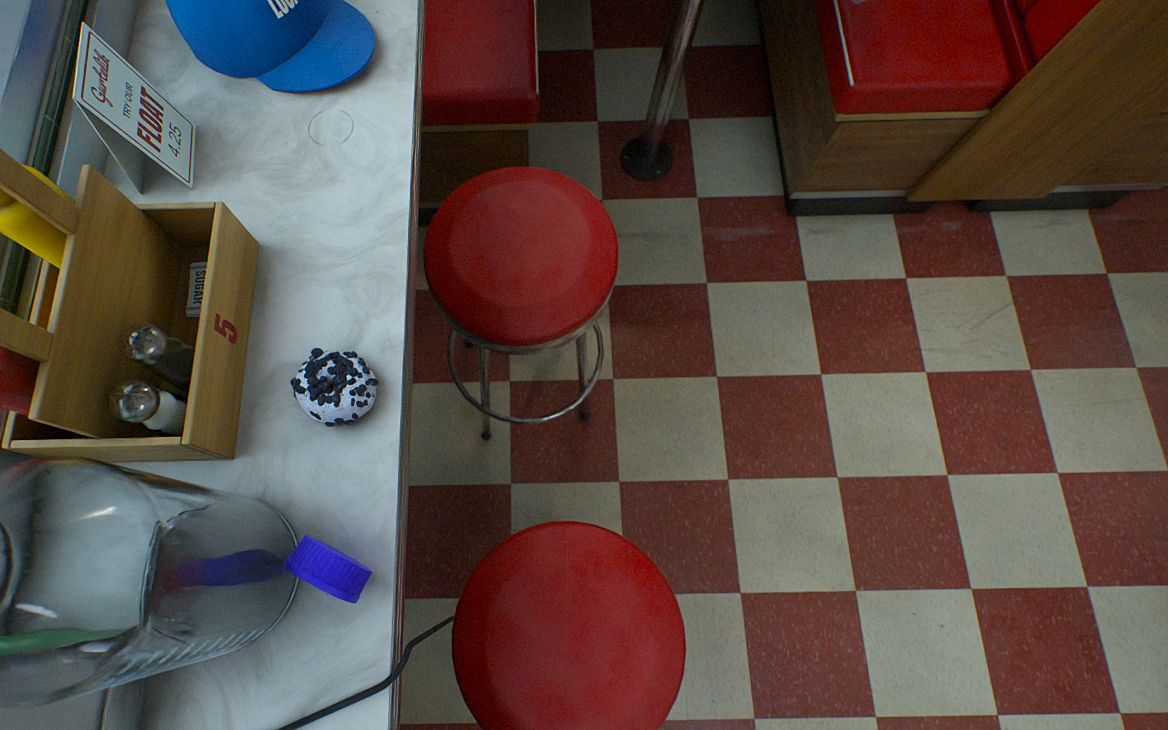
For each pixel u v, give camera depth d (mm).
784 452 1450
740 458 1448
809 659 1324
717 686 1312
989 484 1421
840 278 1573
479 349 1004
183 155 590
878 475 1431
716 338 1533
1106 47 1066
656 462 1449
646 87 1749
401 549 510
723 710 1299
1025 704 1292
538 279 852
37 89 549
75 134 565
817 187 1485
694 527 1405
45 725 378
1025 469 1429
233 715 466
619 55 1782
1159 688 1296
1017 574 1365
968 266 1576
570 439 1468
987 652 1321
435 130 1271
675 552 1391
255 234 582
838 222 1618
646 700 706
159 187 598
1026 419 1462
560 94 1748
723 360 1517
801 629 1341
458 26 1229
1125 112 1223
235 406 526
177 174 578
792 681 1312
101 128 519
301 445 524
